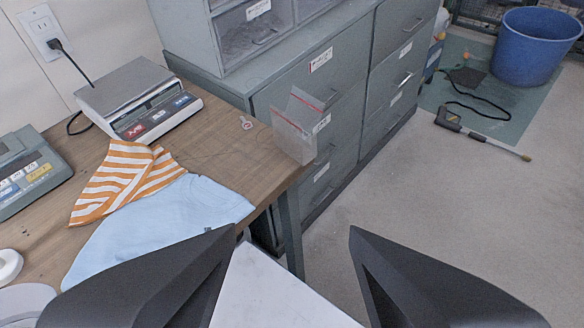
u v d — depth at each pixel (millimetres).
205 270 108
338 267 1465
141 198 703
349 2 1147
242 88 880
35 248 651
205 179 723
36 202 726
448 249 1478
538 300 1311
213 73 924
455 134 1915
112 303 71
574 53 2219
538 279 1363
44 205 719
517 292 1337
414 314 82
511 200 1610
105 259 575
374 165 1816
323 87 1136
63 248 646
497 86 2155
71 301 71
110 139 838
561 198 1595
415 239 1521
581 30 1907
